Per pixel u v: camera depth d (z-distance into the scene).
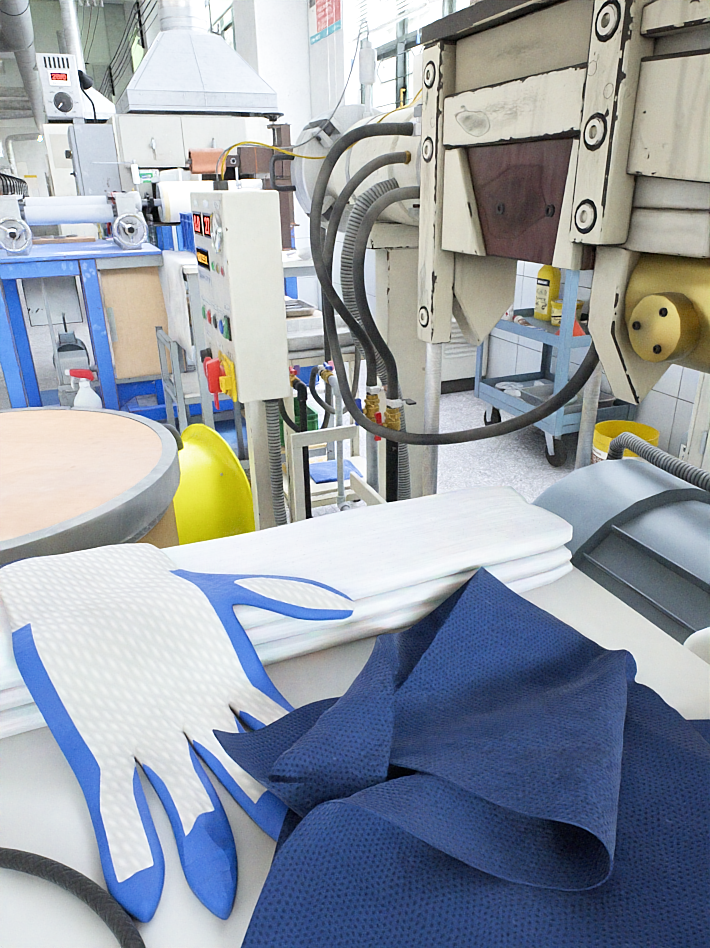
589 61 0.533
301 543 0.386
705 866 0.229
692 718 0.305
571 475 0.983
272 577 0.344
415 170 0.999
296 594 0.331
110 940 0.220
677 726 0.286
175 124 2.593
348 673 0.337
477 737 0.278
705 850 0.234
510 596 0.353
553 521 0.412
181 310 2.075
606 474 0.962
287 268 1.988
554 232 0.637
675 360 0.576
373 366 1.015
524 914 0.214
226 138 2.679
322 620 0.328
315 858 0.226
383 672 0.297
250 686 0.312
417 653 0.346
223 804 0.267
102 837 0.249
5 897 0.234
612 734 0.271
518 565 0.386
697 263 0.523
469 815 0.244
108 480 0.669
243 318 1.006
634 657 0.345
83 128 2.489
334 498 1.860
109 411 0.870
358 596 0.351
